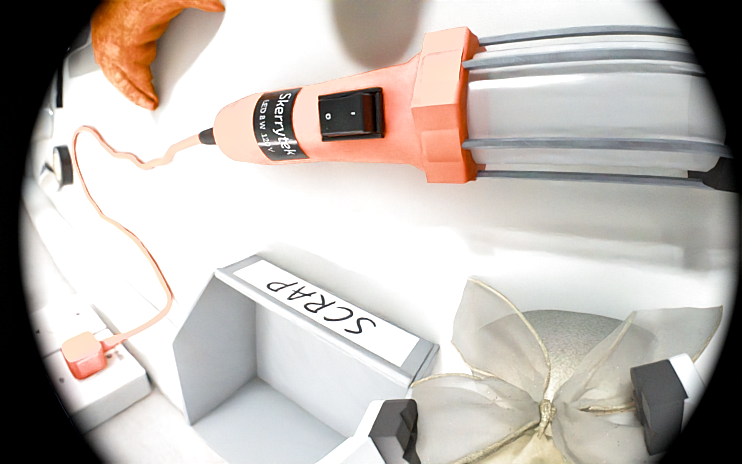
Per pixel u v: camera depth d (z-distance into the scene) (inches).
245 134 5.81
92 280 15.19
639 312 4.86
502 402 3.54
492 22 4.81
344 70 6.33
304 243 8.23
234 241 9.72
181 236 11.35
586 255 5.08
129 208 13.24
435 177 4.36
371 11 5.71
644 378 2.59
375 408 3.90
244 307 9.40
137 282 15.08
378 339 6.76
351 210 7.20
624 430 2.75
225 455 8.21
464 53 3.61
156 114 10.19
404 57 5.67
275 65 7.14
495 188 5.54
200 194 9.99
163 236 12.13
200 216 10.33
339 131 4.50
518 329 5.17
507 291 5.93
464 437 3.23
